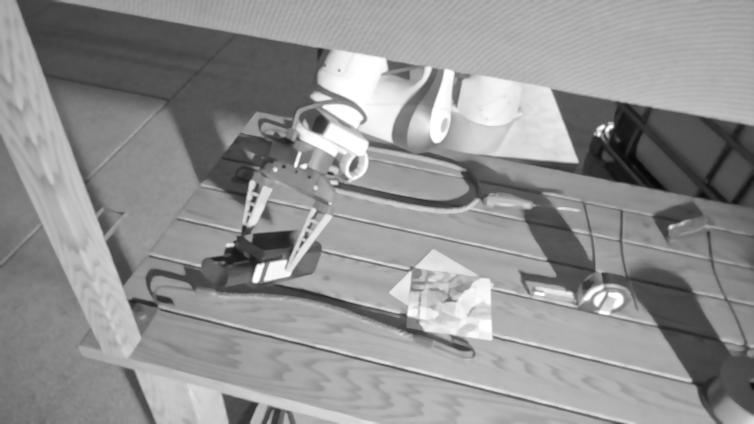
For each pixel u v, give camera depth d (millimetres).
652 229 1039
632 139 2457
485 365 793
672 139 2253
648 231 1034
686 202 1107
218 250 920
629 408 759
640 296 913
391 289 885
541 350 819
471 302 876
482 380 775
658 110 2315
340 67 734
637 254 986
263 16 417
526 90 1484
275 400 738
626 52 372
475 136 1302
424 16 388
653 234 1029
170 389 854
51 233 600
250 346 788
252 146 1140
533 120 1374
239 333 803
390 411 731
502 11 374
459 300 877
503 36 385
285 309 841
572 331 849
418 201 1049
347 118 745
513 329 844
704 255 997
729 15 343
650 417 752
